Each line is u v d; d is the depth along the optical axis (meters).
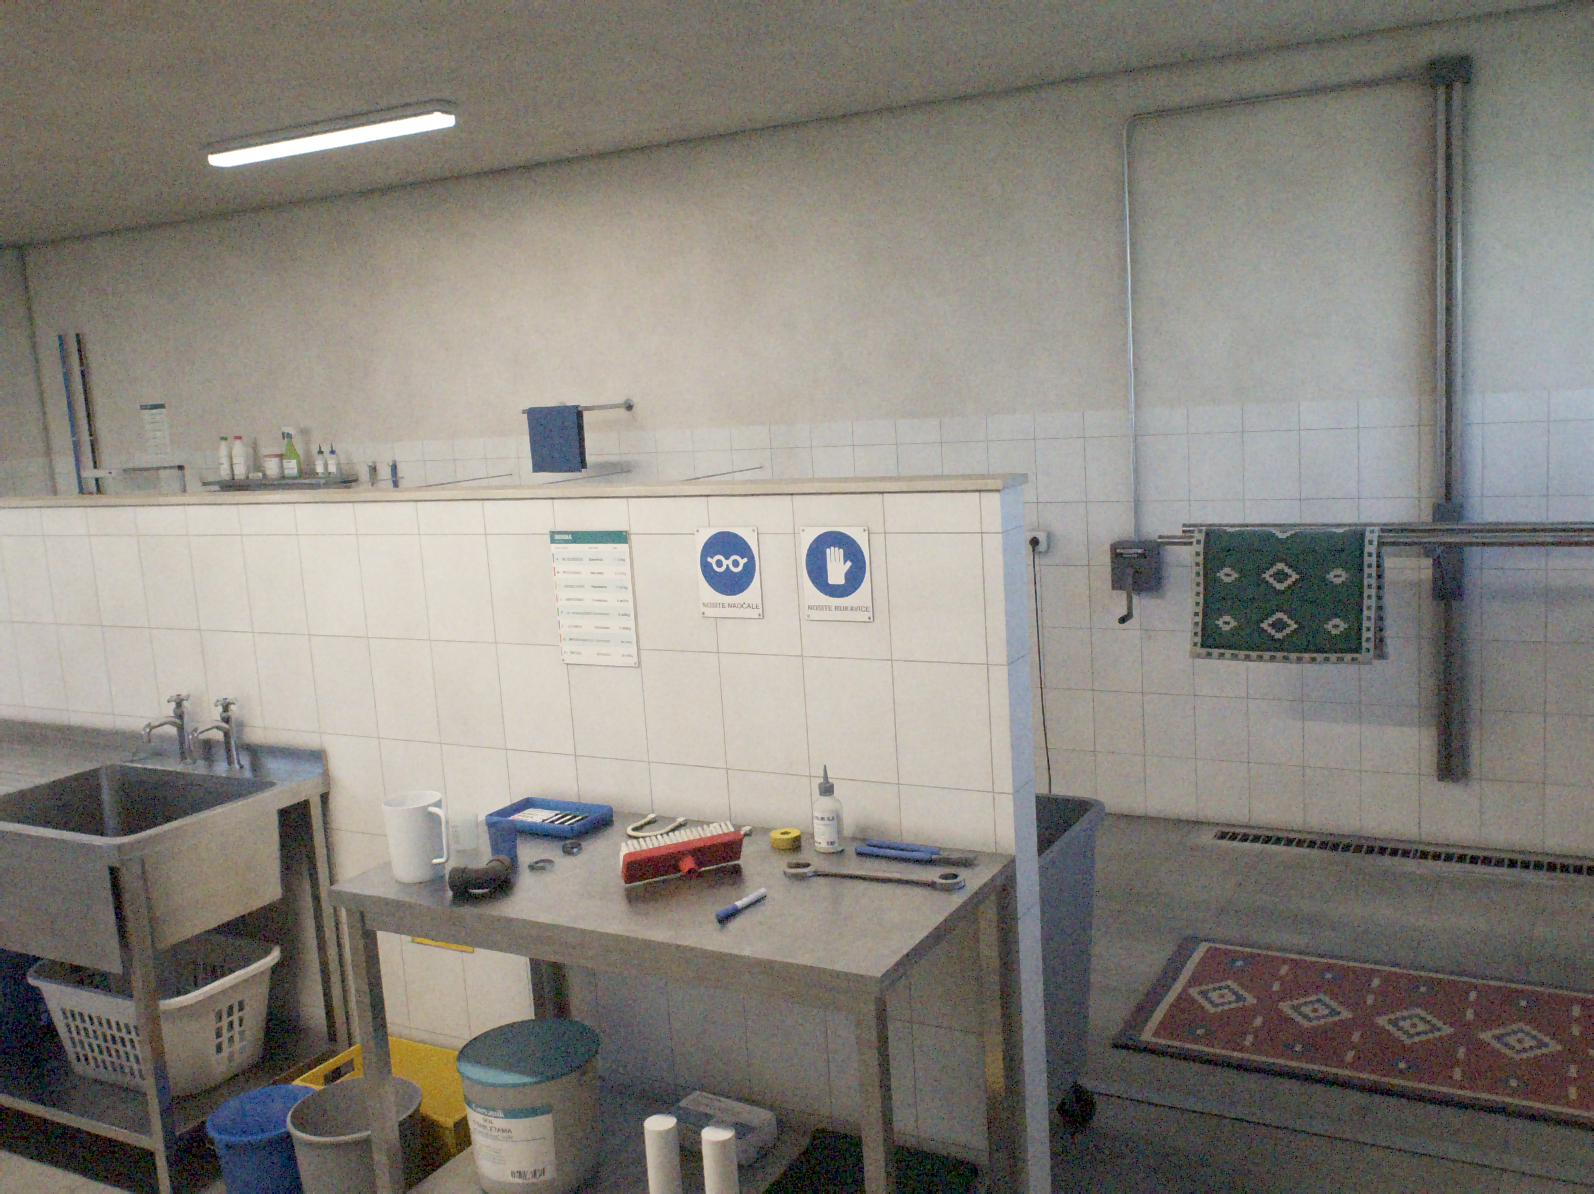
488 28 4.122
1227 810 5.609
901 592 2.823
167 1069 3.457
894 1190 2.385
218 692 3.826
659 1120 2.716
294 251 7.483
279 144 5.460
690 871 2.782
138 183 6.490
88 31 3.883
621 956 2.559
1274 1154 3.310
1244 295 5.277
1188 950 4.436
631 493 3.081
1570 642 4.948
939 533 2.765
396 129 5.188
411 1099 3.237
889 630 2.848
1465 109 4.846
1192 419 5.437
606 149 6.372
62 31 3.866
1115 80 5.375
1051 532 5.771
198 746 3.657
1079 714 5.836
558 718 3.286
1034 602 5.852
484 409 7.049
